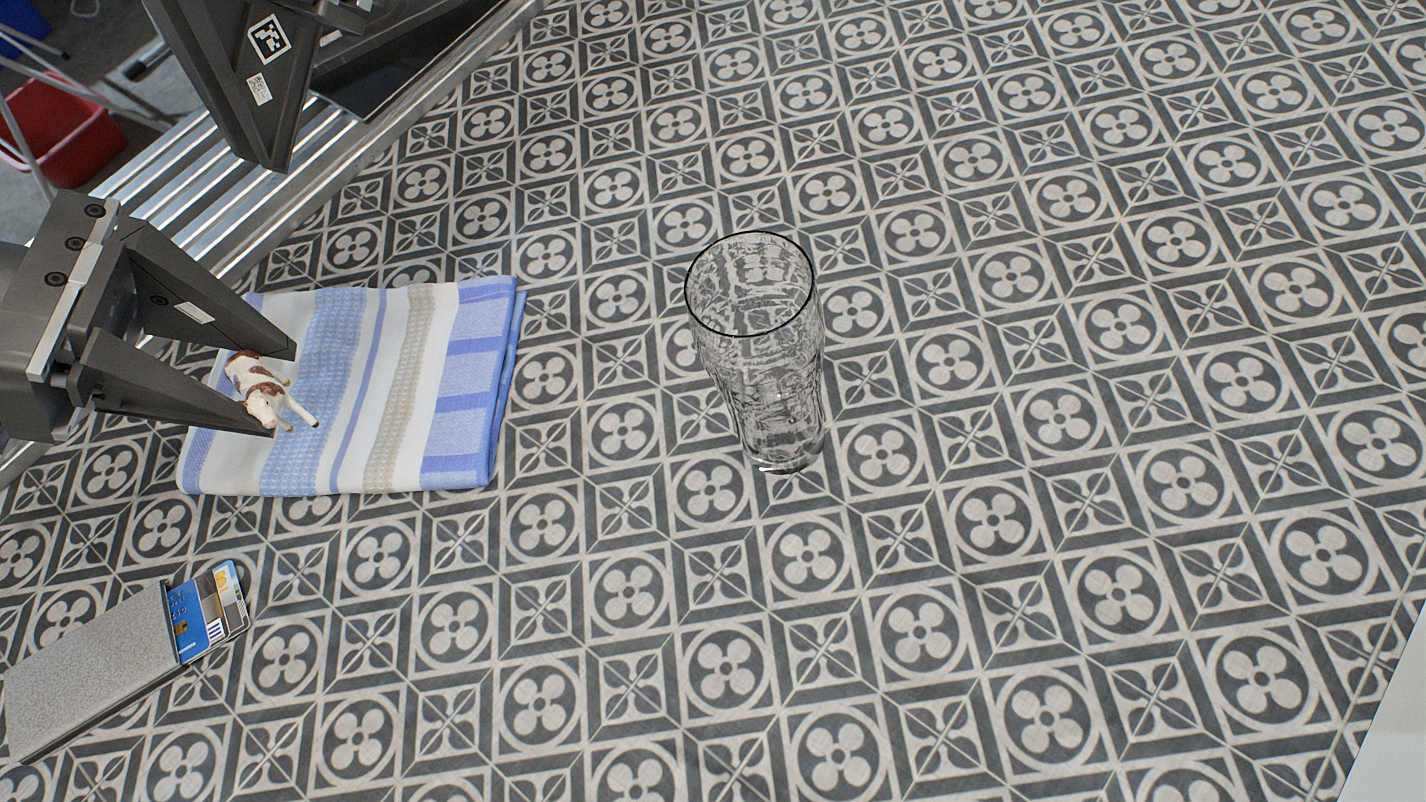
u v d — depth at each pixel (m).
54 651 0.522
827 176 0.627
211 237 0.645
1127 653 0.436
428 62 0.697
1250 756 0.405
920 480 0.500
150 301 0.412
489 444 0.545
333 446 0.563
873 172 0.622
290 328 0.618
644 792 0.441
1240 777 0.402
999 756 0.423
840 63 0.684
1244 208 0.555
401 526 0.542
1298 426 0.479
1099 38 0.651
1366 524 0.448
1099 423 0.499
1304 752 0.402
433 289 0.604
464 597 0.511
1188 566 0.452
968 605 0.461
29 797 0.494
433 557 0.527
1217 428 0.486
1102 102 0.619
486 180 0.684
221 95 0.374
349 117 0.688
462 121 0.725
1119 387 0.508
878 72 0.672
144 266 0.390
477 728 0.471
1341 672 0.416
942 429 0.514
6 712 0.505
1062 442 0.497
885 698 0.444
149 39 2.534
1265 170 0.567
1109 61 0.638
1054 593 0.456
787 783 0.432
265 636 0.519
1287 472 0.468
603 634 0.486
